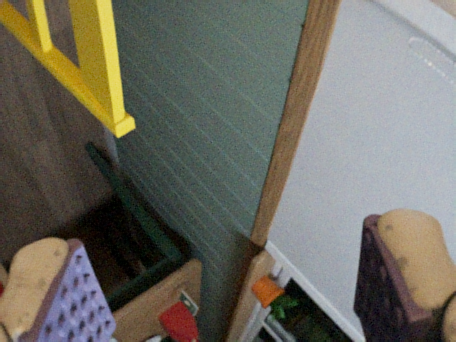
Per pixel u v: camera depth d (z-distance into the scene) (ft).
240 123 2.876
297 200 2.827
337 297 3.059
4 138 4.771
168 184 4.863
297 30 1.976
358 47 1.746
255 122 2.720
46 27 1.823
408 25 1.468
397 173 1.942
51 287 0.194
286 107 2.367
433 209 1.845
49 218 6.516
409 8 1.400
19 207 5.805
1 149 4.845
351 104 1.971
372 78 1.776
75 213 6.948
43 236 6.712
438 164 1.695
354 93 1.916
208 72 2.859
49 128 5.250
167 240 5.183
